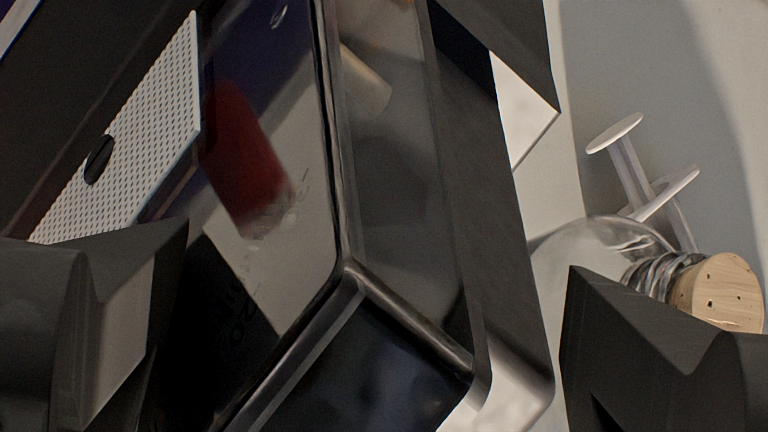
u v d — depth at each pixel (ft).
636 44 1.645
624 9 1.644
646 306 0.832
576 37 1.621
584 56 1.621
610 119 1.624
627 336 0.800
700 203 1.650
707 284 1.234
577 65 1.617
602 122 1.620
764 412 0.659
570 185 1.599
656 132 1.641
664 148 1.642
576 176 1.603
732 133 1.674
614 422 0.843
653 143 1.639
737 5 1.694
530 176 1.585
